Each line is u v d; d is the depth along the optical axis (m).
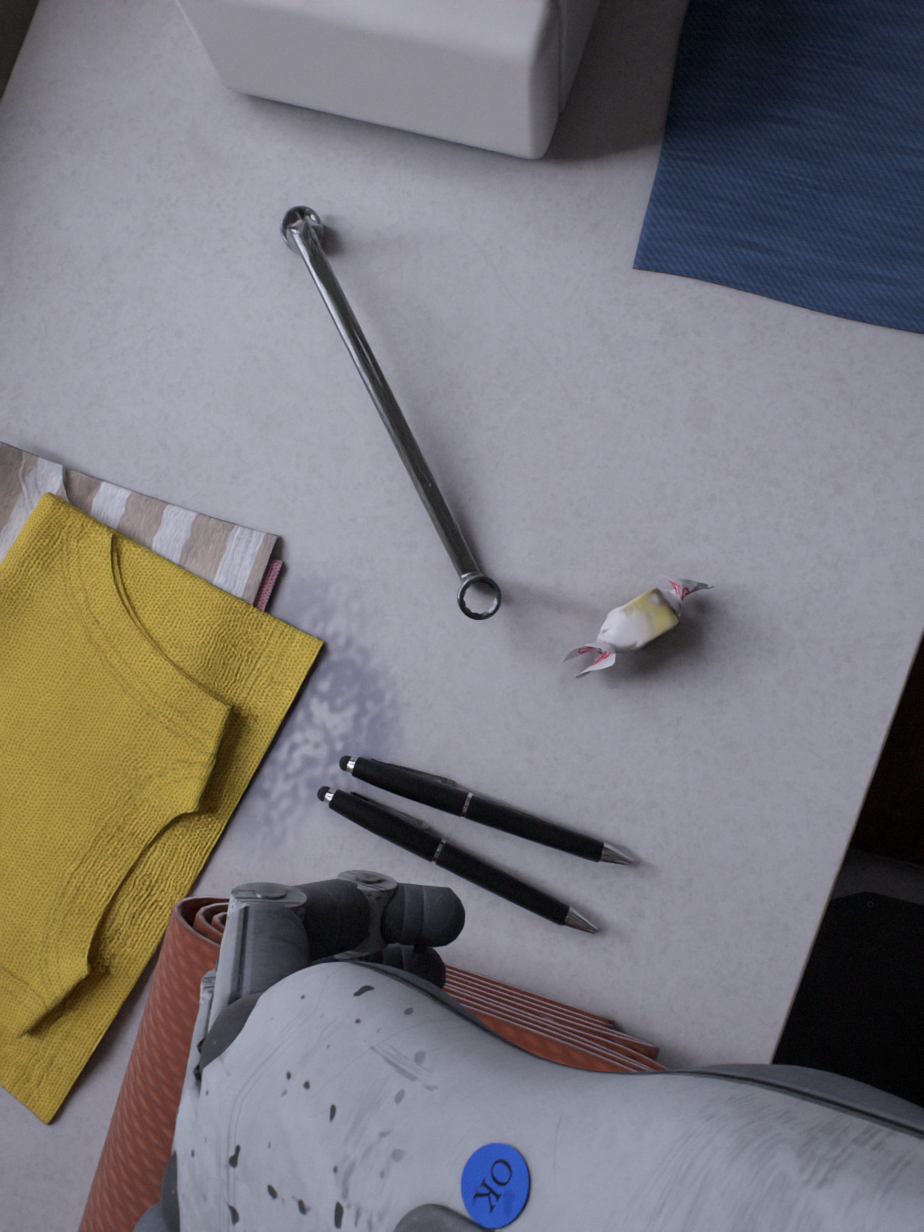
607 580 0.357
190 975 0.305
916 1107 0.069
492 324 0.372
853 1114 0.067
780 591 0.347
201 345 0.389
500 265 0.373
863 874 0.807
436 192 0.380
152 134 0.401
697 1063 0.338
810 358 0.353
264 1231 0.078
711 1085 0.071
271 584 0.373
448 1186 0.069
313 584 0.374
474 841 0.356
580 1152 0.068
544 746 0.355
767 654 0.346
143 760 0.367
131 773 0.367
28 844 0.368
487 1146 0.070
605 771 0.351
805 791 0.340
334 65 0.344
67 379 0.397
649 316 0.363
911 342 0.348
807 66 0.361
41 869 0.367
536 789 0.354
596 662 0.340
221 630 0.369
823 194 0.356
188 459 0.386
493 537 0.365
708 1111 0.067
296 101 0.376
